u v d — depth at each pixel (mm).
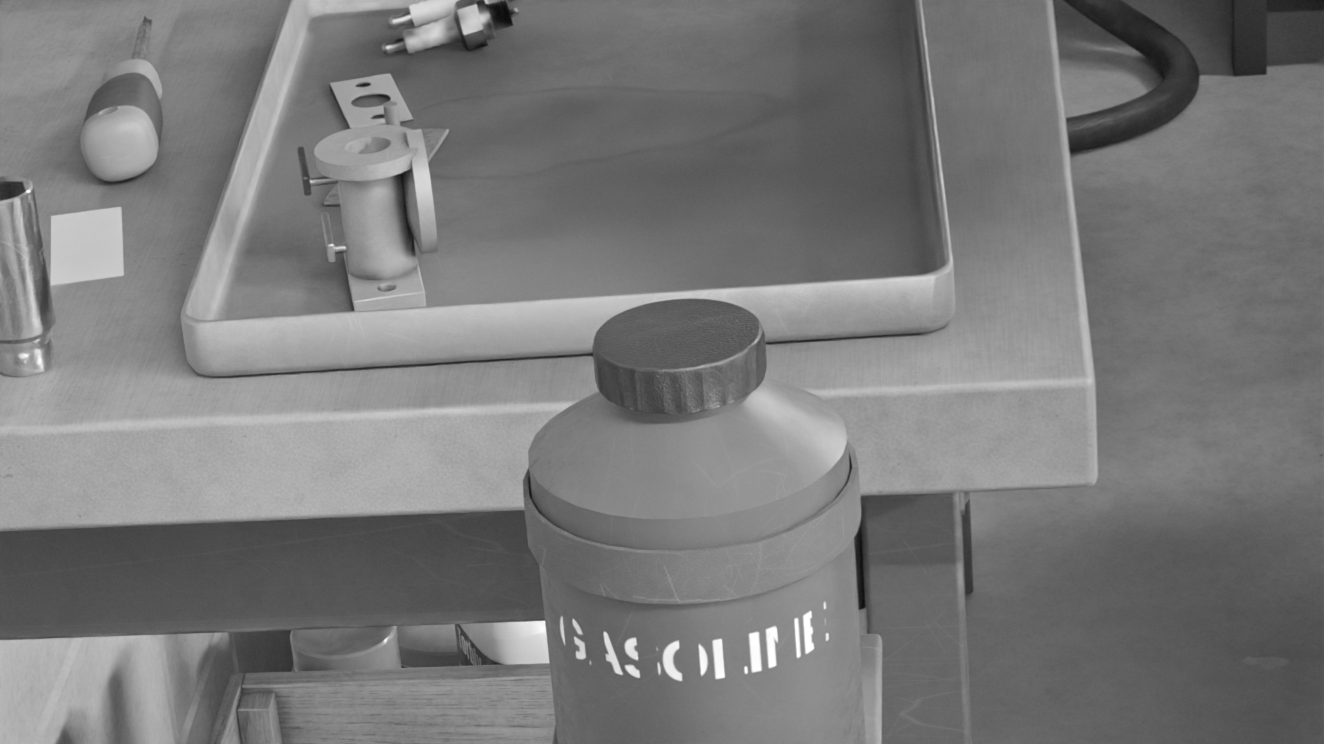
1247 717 2750
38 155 1584
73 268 1463
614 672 1015
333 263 1431
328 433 1318
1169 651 2851
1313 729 2725
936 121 1504
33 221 1350
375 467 1322
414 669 2068
